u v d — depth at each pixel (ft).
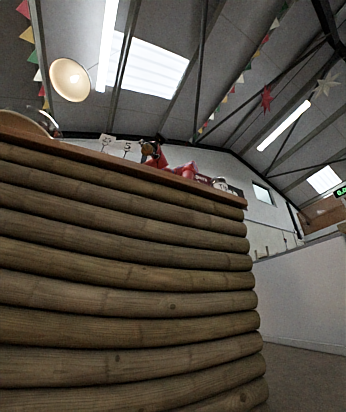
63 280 1.058
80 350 0.871
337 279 3.055
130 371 0.881
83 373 0.771
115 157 1.687
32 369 0.671
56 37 5.581
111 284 1.178
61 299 0.937
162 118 12.663
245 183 17.438
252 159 19.467
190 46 7.933
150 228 1.545
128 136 12.661
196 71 9.562
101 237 1.298
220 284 1.569
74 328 0.884
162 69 9.063
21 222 1.032
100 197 1.472
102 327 0.967
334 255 3.267
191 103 12.051
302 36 8.370
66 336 0.837
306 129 14.209
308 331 3.236
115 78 8.136
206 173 14.972
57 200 1.260
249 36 7.975
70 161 1.495
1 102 6.843
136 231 1.488
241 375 1.139
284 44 8.758
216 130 15.970
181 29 6.972
